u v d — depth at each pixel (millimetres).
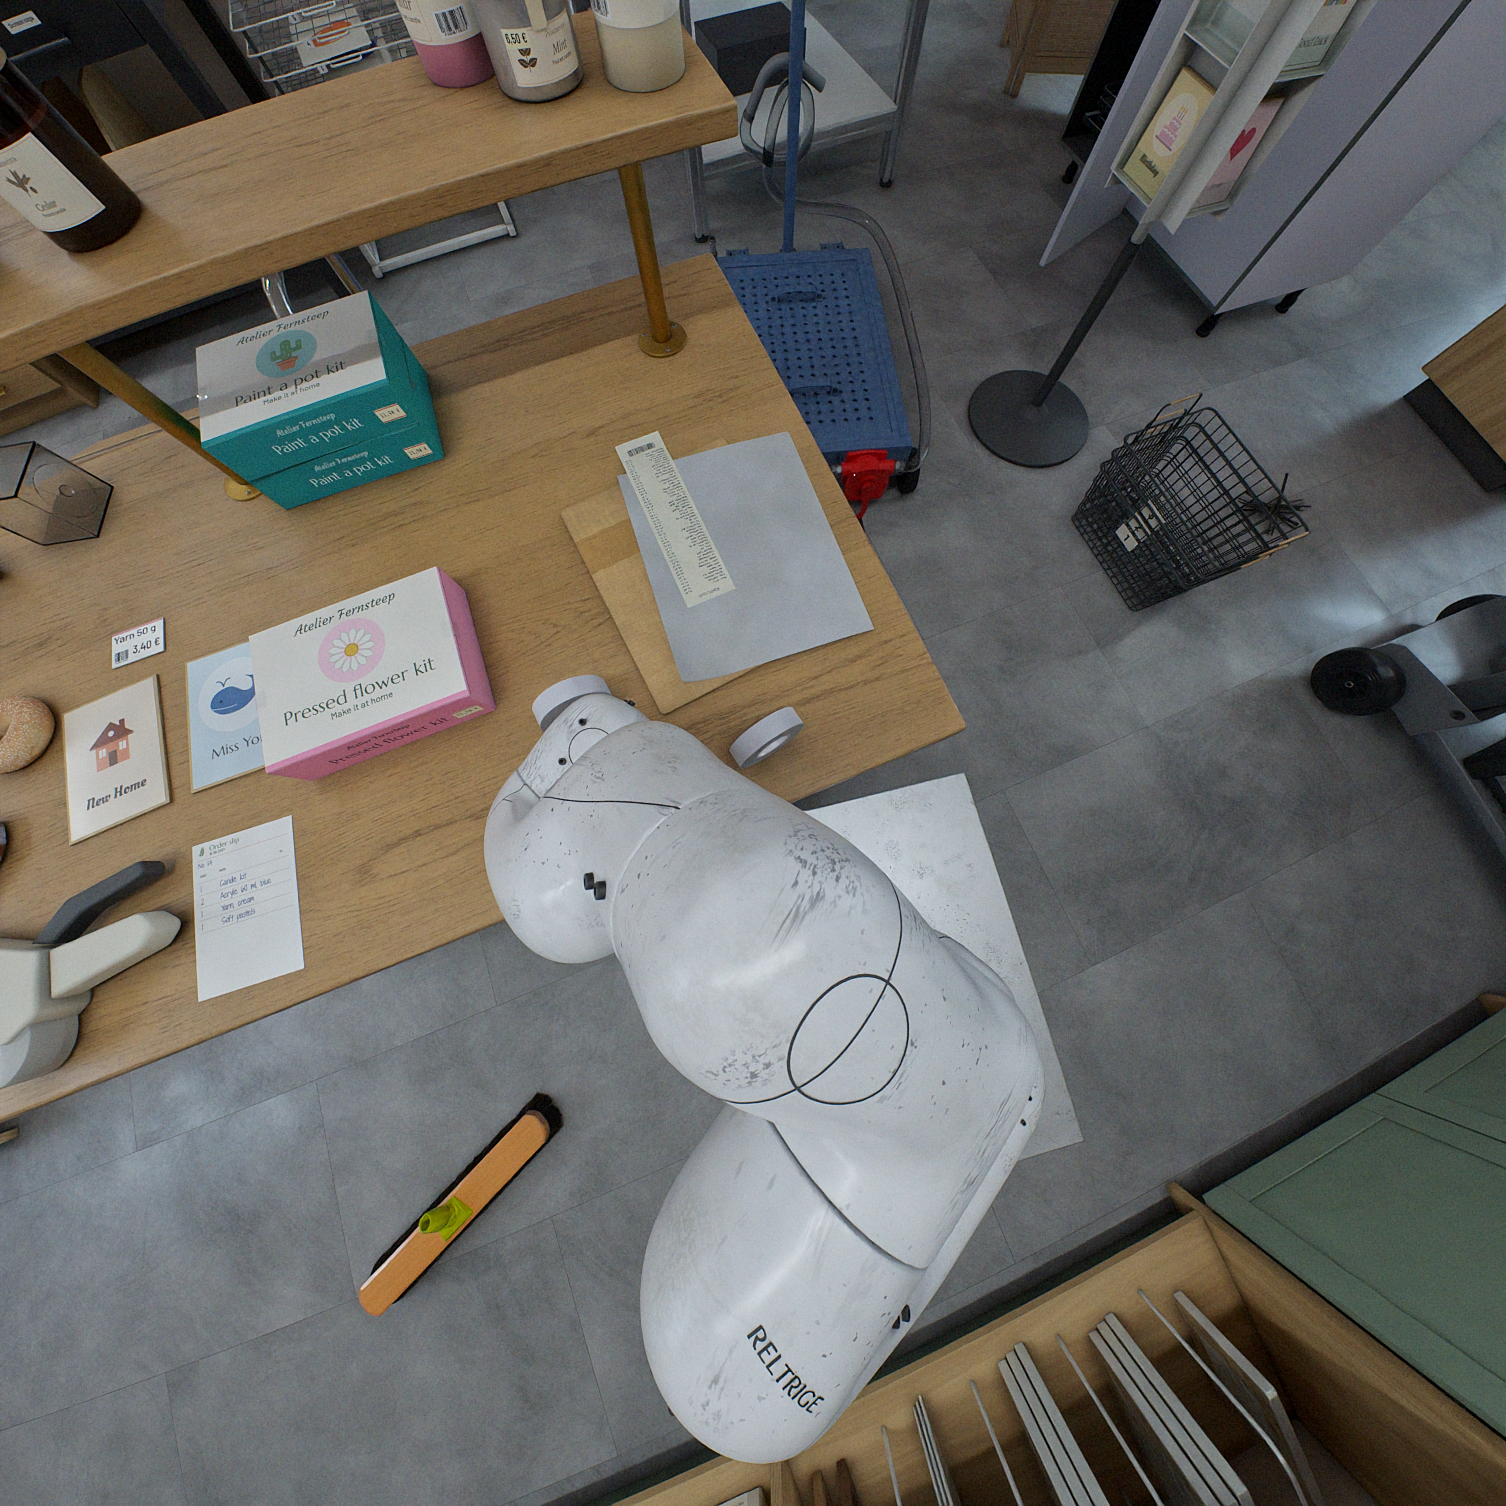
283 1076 1115
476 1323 993
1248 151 863
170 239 341
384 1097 1103
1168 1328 894
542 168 363
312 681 453
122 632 523
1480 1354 575
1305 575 1406
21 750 473
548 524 550
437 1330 990
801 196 1849
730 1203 146
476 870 456
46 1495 905
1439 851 1202
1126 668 1339
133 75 1414
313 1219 1042
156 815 473
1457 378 1429
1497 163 1928
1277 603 1384
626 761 202
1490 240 1791
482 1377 968
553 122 365
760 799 152
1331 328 1658
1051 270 1732
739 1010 103
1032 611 1386
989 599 1398
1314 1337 744
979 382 1600
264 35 1455
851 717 488
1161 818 1236
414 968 1173
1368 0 667
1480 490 1480
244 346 498
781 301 1465
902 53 1520
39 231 350
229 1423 946
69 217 320
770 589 520
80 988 412
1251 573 1410
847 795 1263
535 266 1771
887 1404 875
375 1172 1065
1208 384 1592
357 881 455
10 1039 386
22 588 543
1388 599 1384
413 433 535
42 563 551
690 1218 151
